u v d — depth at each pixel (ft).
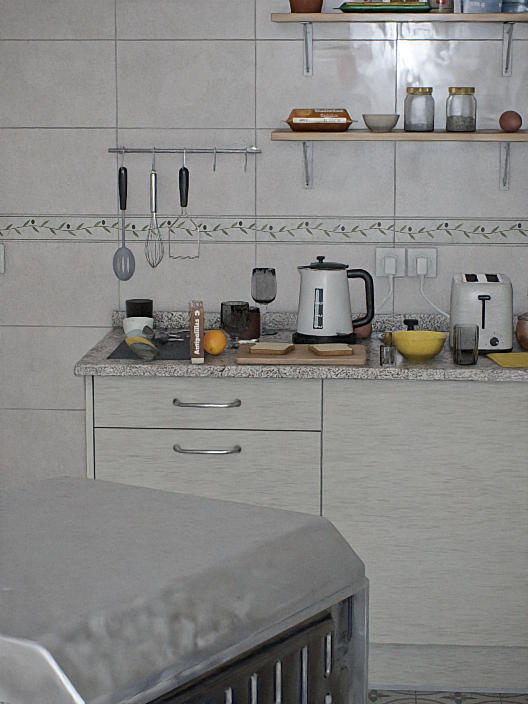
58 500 9.476
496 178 16.409
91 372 14.940
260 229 16.661
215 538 8.737
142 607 7.748
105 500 9.476
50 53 16.536
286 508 15.143
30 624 7.428
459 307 15.343
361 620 9.172
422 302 16.659
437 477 14.994
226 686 8.071
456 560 15.104
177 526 8.957
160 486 15.197
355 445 15.003
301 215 16.609
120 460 15.186
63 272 16.879
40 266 16.887
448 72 16.280
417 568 15.143
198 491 15.179
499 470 14.942
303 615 8.568
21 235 16.850
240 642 8.121
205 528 8.920
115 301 16.888
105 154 16.656
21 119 16.662
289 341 16.098
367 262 16.636
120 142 16.625
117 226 16.763
